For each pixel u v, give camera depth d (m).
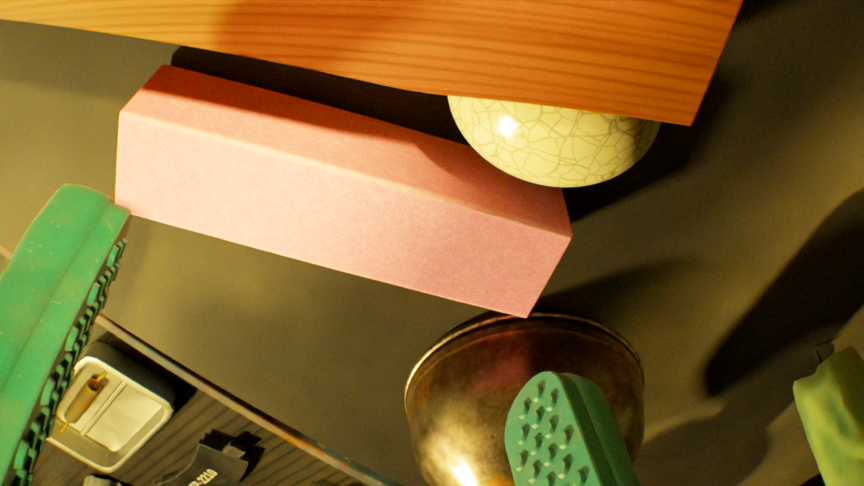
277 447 0.553
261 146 0.125
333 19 0.080
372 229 0.135
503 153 0.110
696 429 0.216
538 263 0.139
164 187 0.130
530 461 0.102
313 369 0.201
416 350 0.194
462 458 0.169
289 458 0.563
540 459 0.099
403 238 0.136
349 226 0.135
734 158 0.150
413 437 0.187
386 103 0.146
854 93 0.135
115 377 0.502
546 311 0.179
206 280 0.181
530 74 0.085
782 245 0.165
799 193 0.154
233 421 0.533
